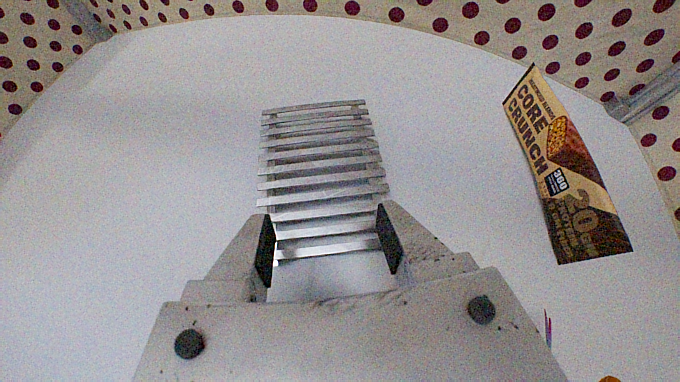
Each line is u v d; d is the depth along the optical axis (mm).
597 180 98
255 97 197
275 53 230
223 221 146
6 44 170
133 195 153
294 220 136
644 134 186
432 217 148
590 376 91
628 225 142
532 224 145
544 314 115
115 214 146
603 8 133
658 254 126
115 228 140
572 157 116
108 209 147
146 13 285
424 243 78
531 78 149
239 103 194
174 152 171
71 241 133
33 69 224
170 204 150
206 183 158
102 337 104
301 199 140
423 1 223
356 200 153
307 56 225
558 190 130
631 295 113
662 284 113
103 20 293
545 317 104
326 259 136
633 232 138
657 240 133
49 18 216
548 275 127
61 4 225
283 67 217
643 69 156
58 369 88
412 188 157
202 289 59
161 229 142
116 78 238
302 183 145
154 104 202
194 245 138
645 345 93
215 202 151
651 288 113
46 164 172
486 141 178
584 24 158
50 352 92
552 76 238
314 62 220
